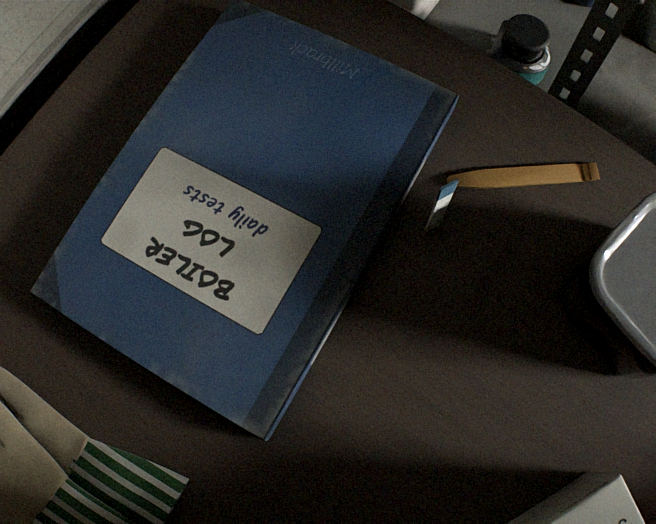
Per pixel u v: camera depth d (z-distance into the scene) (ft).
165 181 1.523
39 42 1.657
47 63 1.745
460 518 1.342
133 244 1.482
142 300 1.445
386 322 1.467
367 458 1.387
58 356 1.468
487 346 1.444
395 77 1.580
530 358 1.433
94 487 1.354
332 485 1.373
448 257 1.504
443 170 1.564
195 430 1.414
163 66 1.675
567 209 1.527
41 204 1.578
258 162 1.527
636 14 5.137
